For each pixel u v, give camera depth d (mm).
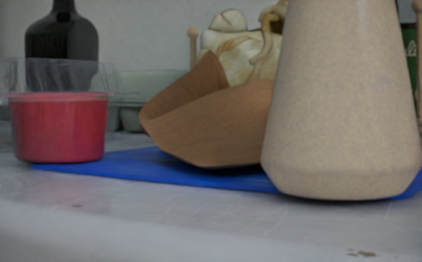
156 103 421
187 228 221
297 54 262
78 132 381
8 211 263
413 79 518
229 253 202
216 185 310
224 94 413
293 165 256
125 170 356
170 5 959
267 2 870
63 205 262
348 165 246
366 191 251
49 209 257
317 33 256
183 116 405
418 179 311
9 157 448
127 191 301
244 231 215
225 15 557
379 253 183
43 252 244
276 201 273
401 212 243
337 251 189
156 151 466
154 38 979
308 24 260
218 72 452
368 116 248
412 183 298
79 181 332
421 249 184
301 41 261
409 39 518
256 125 388
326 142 249
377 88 250
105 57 1035
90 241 232
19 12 1148
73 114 377
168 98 423
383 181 250
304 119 255
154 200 276
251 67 546
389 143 249
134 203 269
